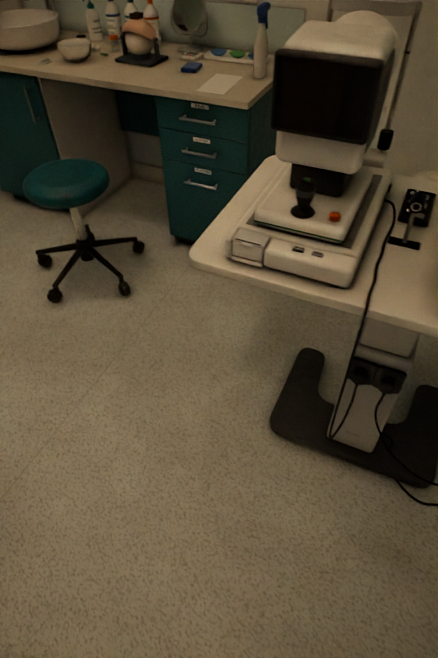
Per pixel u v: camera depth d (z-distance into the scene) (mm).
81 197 1729
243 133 1700
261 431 1538
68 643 1128
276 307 1962
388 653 1103
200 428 1550
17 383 1698
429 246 1021
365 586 1205
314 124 838
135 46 1863
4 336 1869
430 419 1511
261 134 1827
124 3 2121
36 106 2036
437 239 1039
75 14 2260
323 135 846
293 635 1132
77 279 2117
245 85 1715
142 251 2242
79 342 1838
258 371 1718
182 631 1142
